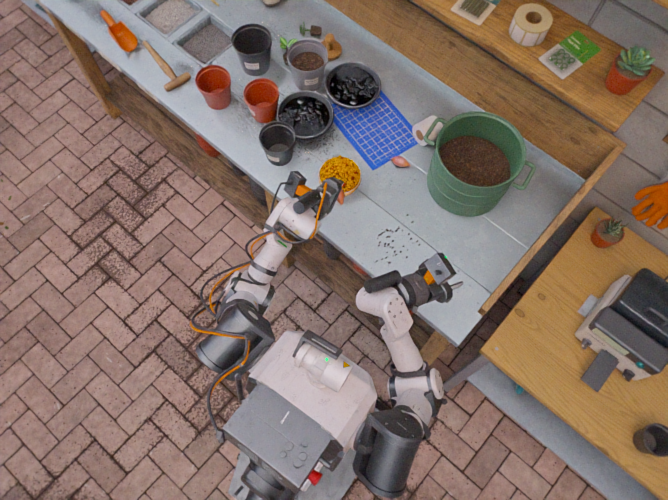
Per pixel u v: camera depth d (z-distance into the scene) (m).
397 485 1.182
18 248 2.726
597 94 1.411
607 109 1.394
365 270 1.781
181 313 2.615
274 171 1.892
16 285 2.658
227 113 1.977
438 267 1.371
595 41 1.473
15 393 2.476
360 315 2.621
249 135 1.944
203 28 2.149
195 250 2.733
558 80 1.426
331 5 2.127
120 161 2.913
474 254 1.788
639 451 1.649
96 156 2.923
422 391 1.403
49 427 2.422
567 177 1.895
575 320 1.793
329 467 1.256
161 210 2.810
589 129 1.693
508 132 1.744
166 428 2.424
